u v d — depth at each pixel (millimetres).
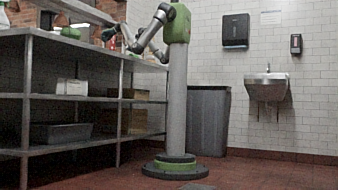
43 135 2083
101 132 3050
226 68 3602
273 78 3029
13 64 2350
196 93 3437
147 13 4077
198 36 3762
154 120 3982
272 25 3398
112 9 4686
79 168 2578
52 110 2707
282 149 3313
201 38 3745
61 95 2019
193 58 3781
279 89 3051
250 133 3462
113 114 3004
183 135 2495
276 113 3351
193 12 3800
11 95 1827
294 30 3300
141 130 3183
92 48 2240
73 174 2357
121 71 2657
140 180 2242
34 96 1825
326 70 3158
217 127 3336
